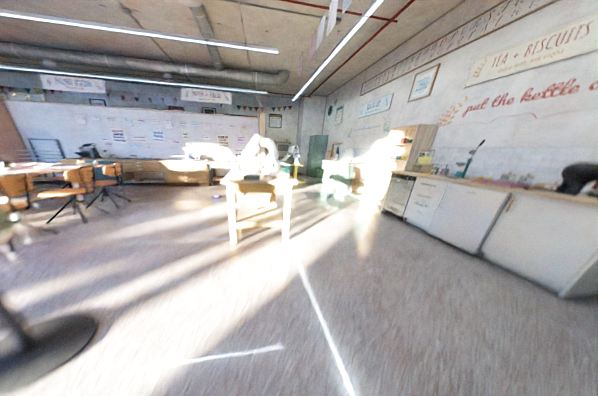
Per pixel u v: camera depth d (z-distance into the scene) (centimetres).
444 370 88.1
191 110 698.1
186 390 77.0
